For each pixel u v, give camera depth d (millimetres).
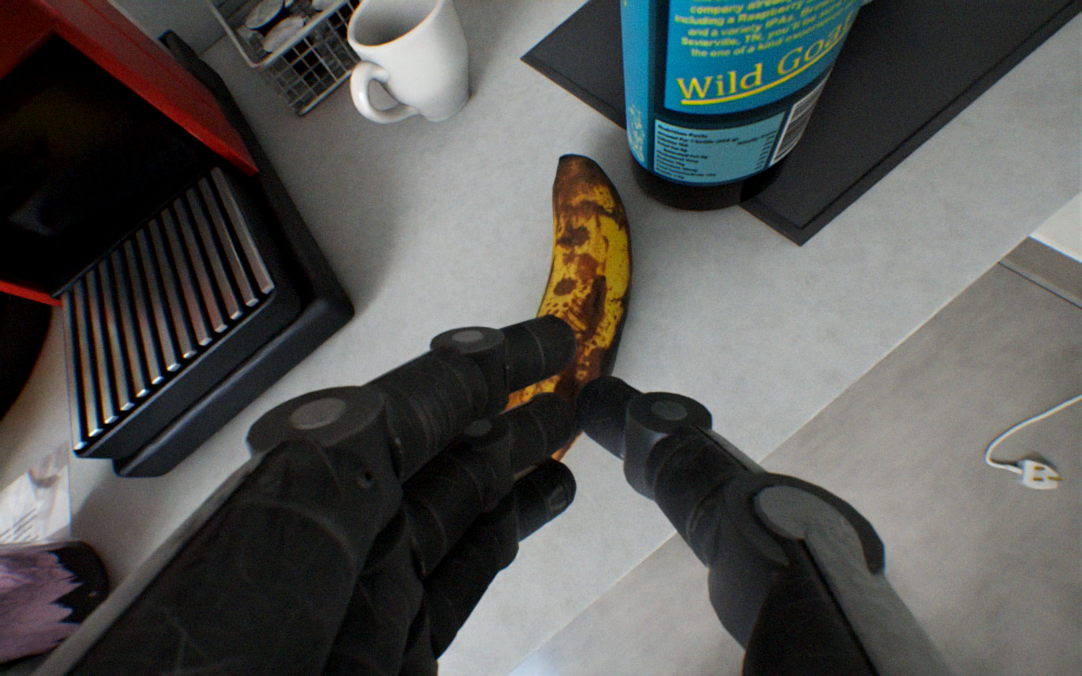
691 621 838
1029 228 139
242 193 212
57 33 157
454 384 68
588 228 151
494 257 201
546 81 235
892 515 805
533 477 106
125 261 218
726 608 63
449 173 231
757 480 67
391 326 205
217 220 194
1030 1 166
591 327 136
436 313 199
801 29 102
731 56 108
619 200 161
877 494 823
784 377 145
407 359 195
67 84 198
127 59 181
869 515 815
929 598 748
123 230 216
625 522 143
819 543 54
